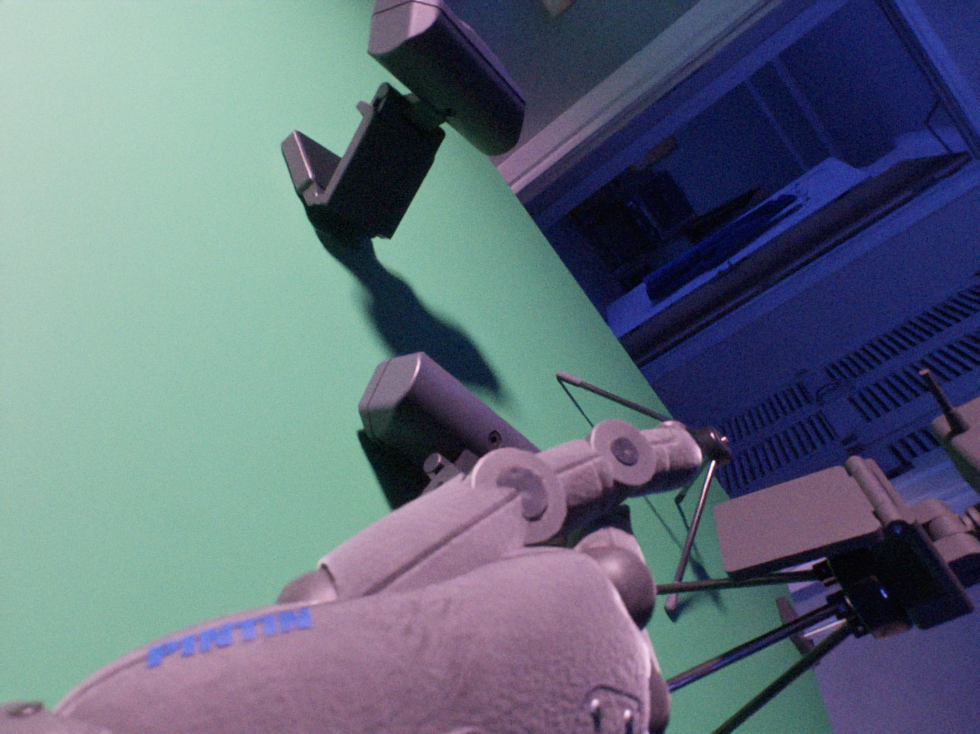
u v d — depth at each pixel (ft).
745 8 3.368
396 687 0.326
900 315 9.319
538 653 0.367
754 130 22.033
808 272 9.589
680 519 2.171
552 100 3.762
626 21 3.560
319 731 0.303
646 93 3.635
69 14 0.974
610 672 0.392
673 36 3.477
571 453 0.510
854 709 4.370
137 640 0.557
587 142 3.788
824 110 20.207
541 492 0.463
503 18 3.703
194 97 1.135
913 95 13.675
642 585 0.431
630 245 24.036
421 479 1.048
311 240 1.190
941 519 0.842
